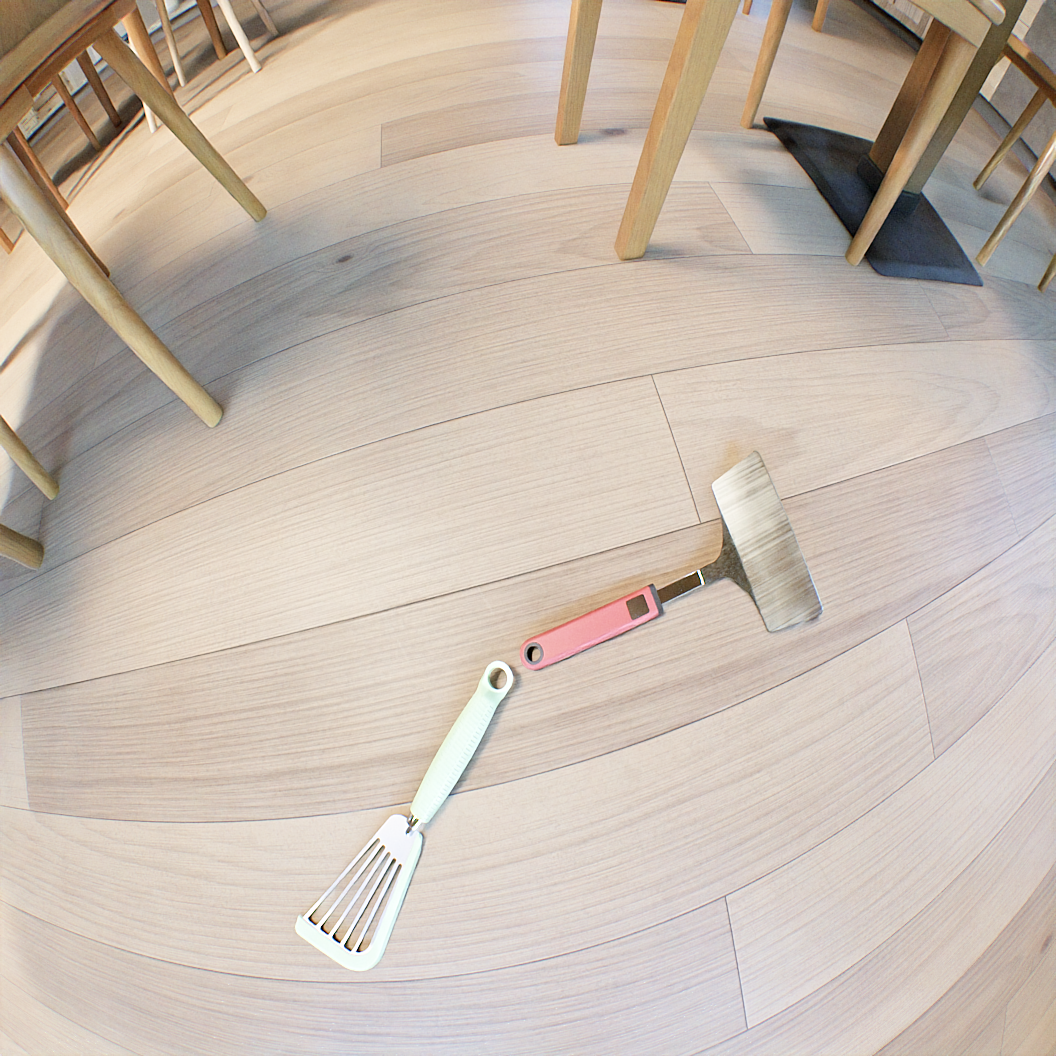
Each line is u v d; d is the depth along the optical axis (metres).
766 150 0.654
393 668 0.397
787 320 0.523
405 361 0.488
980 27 0.175
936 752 0.371
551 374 0.485
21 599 0.386
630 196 0.467
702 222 0.571
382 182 0.589
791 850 0.351
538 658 0.403
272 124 0.683
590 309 0.512
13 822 0.285
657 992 0.313
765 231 0.575
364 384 0.479
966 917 0.304
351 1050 0.280
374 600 0.413
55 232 0.197
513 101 0.666
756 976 0.313
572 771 0.376
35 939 0.232
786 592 0.401
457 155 0.608
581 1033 0.300
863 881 0.336
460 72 0.712
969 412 0.505
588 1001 0.311
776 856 0.350
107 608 0.395
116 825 0.322
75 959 0.244
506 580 0.422
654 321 0.510
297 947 0.312
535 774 0.374
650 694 0.395
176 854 0.324
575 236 0.550
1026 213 0.813
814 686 0.397
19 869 0.263
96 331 0.526
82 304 0.553
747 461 0.433
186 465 0.450
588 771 0.376
